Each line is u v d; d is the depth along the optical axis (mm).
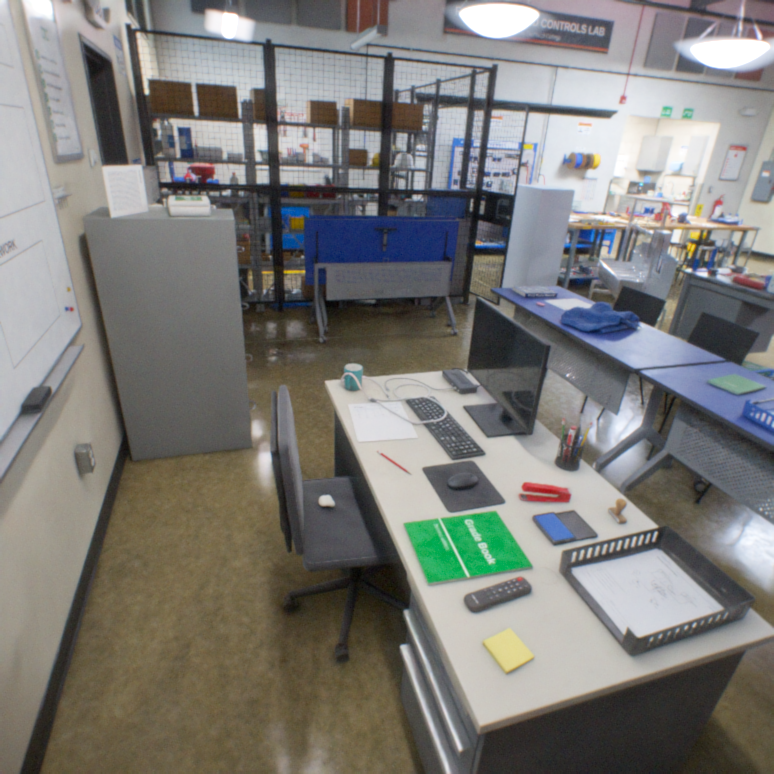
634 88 8810
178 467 2794
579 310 3126
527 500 1499
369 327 5094
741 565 2329
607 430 3418
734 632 1117
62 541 1807
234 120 4559
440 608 1136
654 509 2670
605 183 9449
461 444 1742
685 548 1287
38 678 1516
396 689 1715
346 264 4639
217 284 2546
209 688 1686
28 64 1894
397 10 7253
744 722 1673
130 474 2715
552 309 3340
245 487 2664
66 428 1953
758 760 1569
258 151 7481
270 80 4470
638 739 1207
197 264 2477
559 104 8542
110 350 2532
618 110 8803
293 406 3501
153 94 4337
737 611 1120
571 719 1057
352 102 4843
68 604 1811
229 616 1943
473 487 1543
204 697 1658
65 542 1835
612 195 12257
